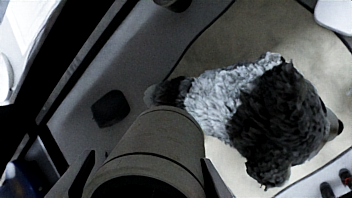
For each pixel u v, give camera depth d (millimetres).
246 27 350
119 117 485
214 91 277
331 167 320
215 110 279
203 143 142
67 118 617
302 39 313
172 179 81
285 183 178
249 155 204
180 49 415
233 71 264
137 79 475
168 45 426
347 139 301
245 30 352
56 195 72
